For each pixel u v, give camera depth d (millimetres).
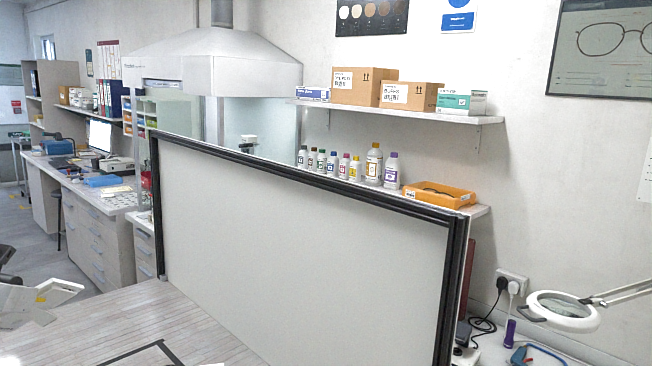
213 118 2886
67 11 4754
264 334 1469
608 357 1384
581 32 1315
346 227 1100
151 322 1689
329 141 2159
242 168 1421
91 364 1430
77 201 3362
